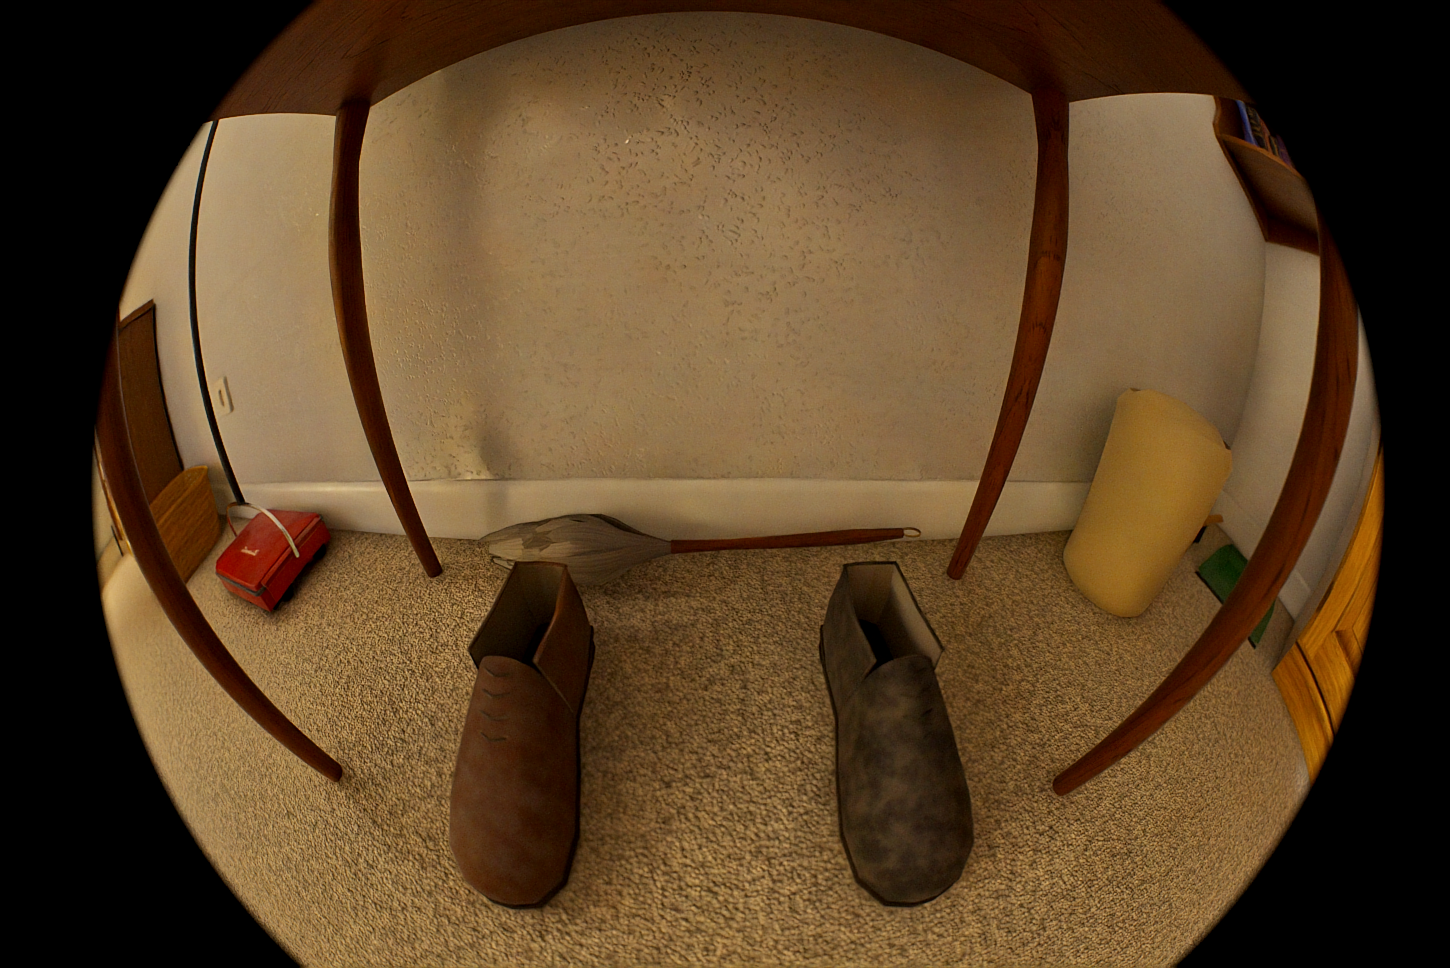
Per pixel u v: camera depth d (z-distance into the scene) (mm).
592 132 261
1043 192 222
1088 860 135
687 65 228
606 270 339
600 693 320
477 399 396
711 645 376
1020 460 479
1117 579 357
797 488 470
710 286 356
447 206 274
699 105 255
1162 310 341
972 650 362
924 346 394
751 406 425
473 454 432
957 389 422
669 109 256
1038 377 309
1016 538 525
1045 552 495
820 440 451
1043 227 238
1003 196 296
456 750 242
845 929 150
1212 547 467
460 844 146
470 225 292
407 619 351
